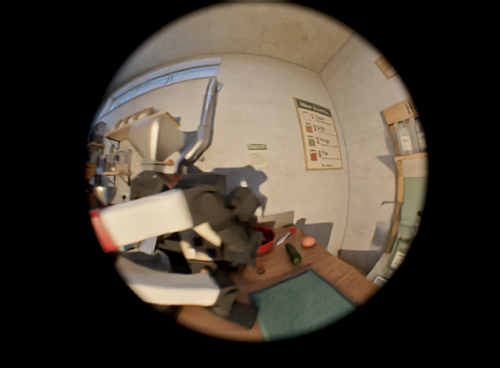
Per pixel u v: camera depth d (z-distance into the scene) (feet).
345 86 2.132
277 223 2.141
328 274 0.635
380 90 1.003
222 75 2.211
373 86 1.154
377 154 1.660
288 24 1.097
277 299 0.482
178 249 0.764
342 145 2.833
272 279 0.768
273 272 0.881
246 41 1.880
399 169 0.880
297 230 1.899
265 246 1.222
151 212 0.259
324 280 0.568
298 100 2.559
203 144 1.716
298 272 0.811
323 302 0.317
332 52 1.728
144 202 0.250
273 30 1.409
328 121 2.742
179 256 0.752
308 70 2.991
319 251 1.097
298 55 2.368
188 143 1.949
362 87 1.526
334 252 2.523
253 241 0.675
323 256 0.965
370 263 1.162
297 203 2.314
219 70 2.206
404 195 0.798
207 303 0.263
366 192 2.047
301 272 0.799
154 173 0.790
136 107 1.585
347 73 1.789
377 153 1.657
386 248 0.857
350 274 0.489
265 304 0.437
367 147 1.979
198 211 0.401
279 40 1.806
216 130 2.088
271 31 1.456
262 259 1.152
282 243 1.517
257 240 0.742
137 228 0.199
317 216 2.412
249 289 0.636
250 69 2.403
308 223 2.344
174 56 1.692
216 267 0.734
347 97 2.243
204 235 0.765
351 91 1.987
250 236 0.723
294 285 0.622
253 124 2.254
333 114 2.902
